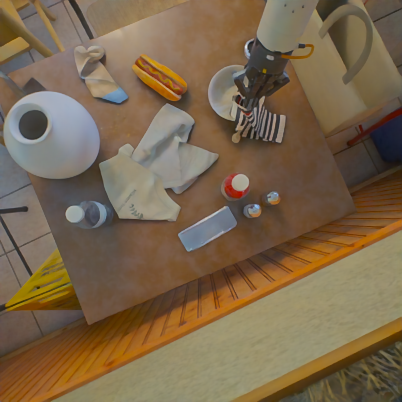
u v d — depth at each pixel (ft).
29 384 2.949
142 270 2.991
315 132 3.053
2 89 3.070
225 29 3.099
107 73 3.045
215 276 3.792
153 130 2.999
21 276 5.391
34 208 5.445
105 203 3.020
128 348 2.609
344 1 3.140
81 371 2.580
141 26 3.100
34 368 3.520
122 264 2.994
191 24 3.101
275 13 1.914
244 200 3.023
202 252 3.000
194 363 1.740
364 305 1.492
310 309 1.719
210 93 2.950
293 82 3.076
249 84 2.470
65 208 3.018
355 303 1.551
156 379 1.768
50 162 2.372
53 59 3.084
